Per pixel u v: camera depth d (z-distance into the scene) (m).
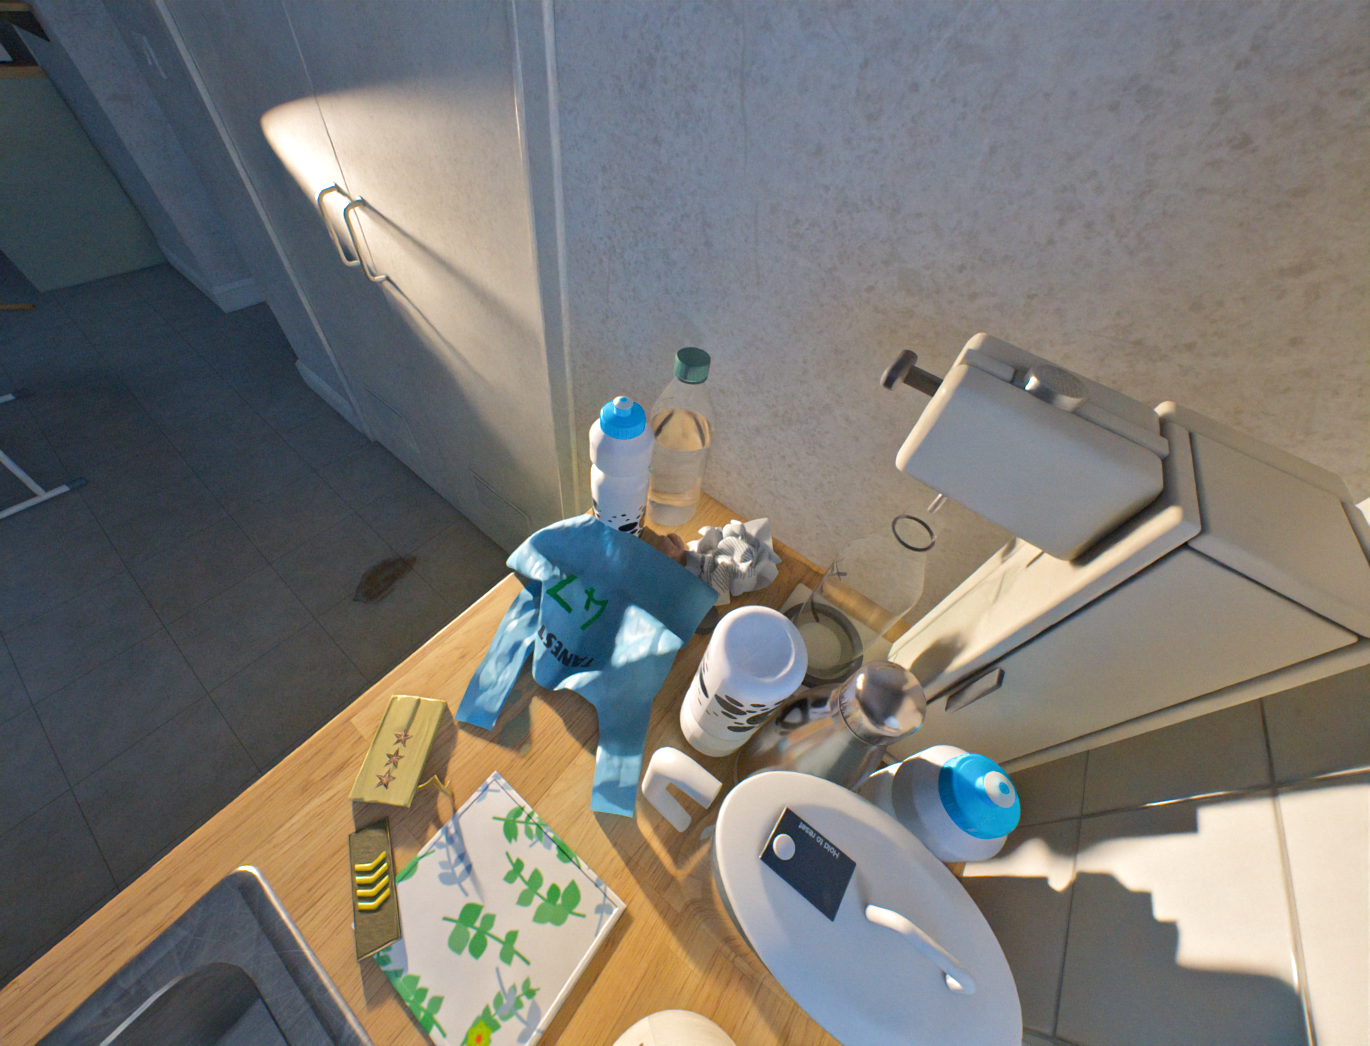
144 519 1.556
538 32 0.466
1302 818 0.235
